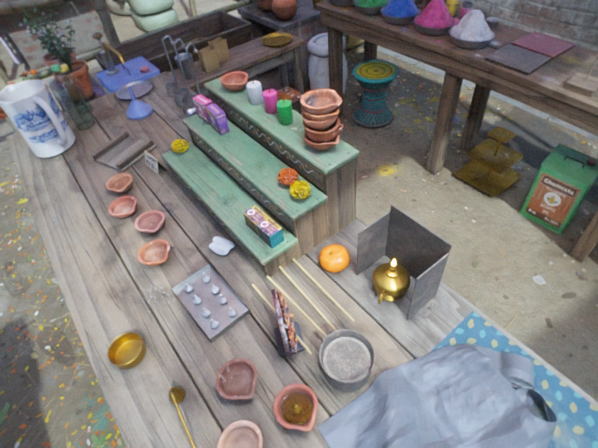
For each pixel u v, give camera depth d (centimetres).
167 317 83.7
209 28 285.1
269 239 83.0
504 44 177.4
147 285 90.0
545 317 164.0
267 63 240.1
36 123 119.5
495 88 169.0
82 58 272.7
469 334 76.0
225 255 94.4
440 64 185.5
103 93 224.5
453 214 208.9
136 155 123.4
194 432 67.4
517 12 291.0
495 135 203.3
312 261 91.5
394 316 79.9
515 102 279.6
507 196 215.2
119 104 151.0
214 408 70.0
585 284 173.1
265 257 83.5
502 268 182.9
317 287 86.1
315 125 76.7
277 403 66.8
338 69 256.3
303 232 87.1
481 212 208.4
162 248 95.6
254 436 64.9
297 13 282.8
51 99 121.9
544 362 70.9
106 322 83.9
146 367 76.3
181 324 82.3
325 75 276.4
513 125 259.8
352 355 70.3
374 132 266.7
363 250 82.1
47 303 187.9
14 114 115.8
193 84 214.1
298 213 81.4
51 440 143.7
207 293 86.9
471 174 225.3
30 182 121.0
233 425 64.7
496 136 202.7
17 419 150.1
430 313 79.7
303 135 87.9
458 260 188.0
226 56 231.4
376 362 73.6
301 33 280.9
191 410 70.0
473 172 226.4
